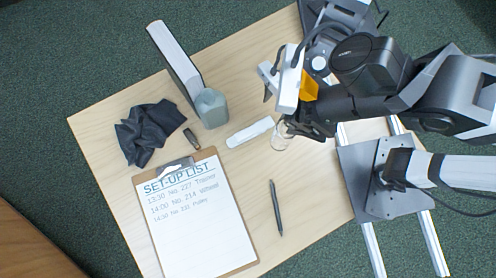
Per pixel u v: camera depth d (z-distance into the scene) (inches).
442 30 67.31
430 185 22.94
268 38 33.49
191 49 65.82
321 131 18.13
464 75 12.59
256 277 28.48
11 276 41.06
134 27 66.72
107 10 67.50
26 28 66.37
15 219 52.88
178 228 29.13
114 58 65.20
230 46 33.25
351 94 16.14
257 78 32.53
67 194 59.32
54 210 58.69
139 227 29.29
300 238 29.22
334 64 13.83
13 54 65.11
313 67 21.17
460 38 66.94
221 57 32.98
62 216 58.48
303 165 30.66
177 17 67.33
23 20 66.73
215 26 66.99
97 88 63.79
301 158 30.81
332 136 18.75
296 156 30.84
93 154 30.68
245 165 30.60
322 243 57.92
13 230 49.79
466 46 66.57
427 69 13.10
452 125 12.76
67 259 53.17
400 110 13.60
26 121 62.20
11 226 50.38
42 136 61.60
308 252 57.57
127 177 30.25
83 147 30.82
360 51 13.12
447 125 12.93
